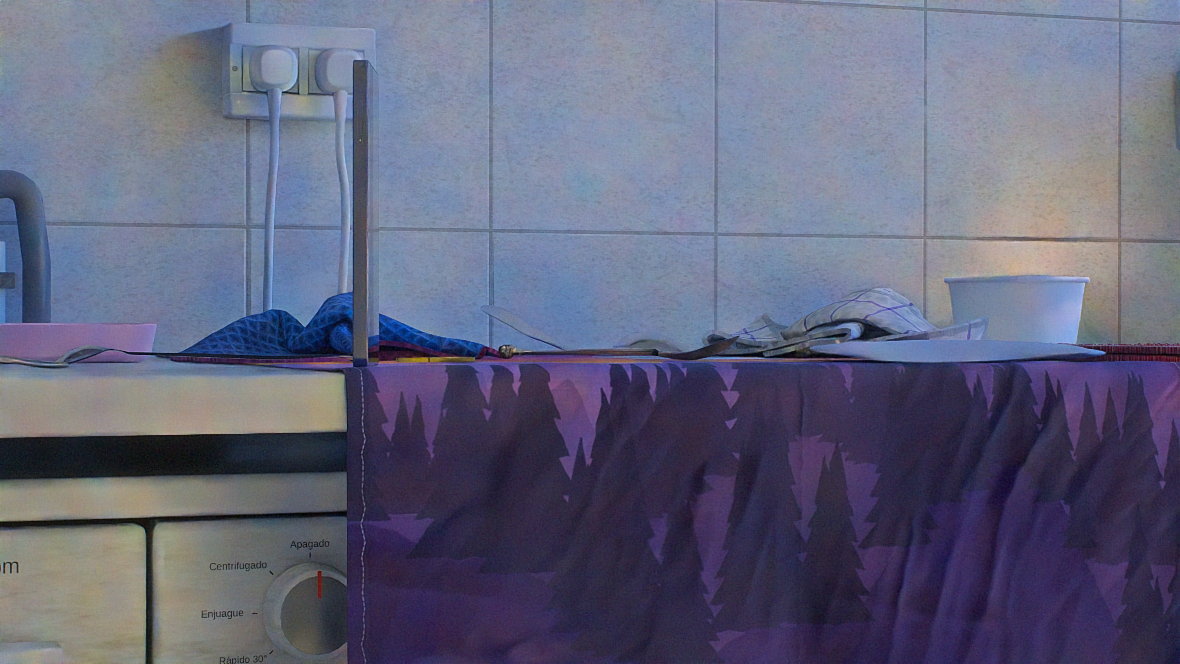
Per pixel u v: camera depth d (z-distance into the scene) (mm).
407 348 1437
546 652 1196
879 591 1265
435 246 1821
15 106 1704
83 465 1264
